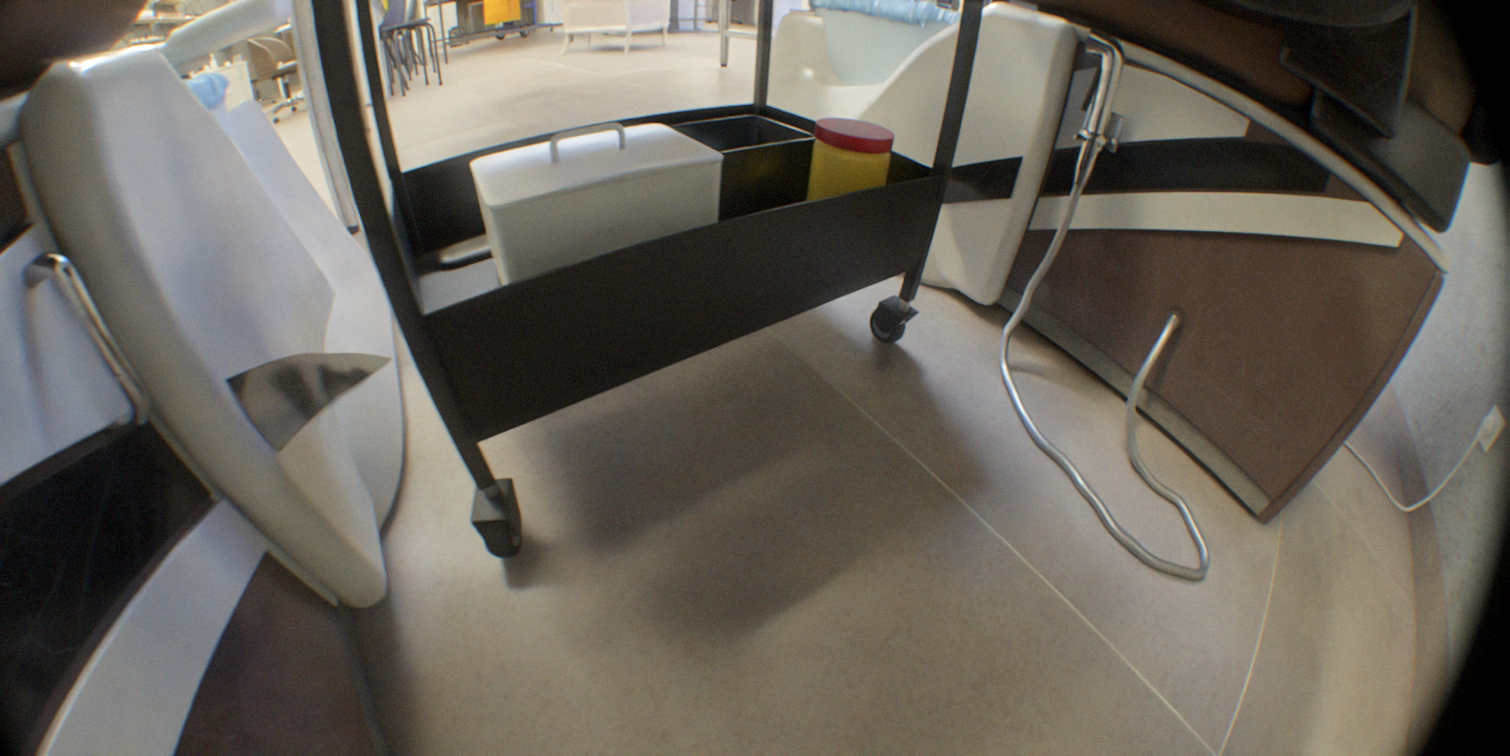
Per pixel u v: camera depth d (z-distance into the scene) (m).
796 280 0.409
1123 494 0.419
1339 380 0.227
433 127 1.523
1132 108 0.376
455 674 0.293
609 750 0.265
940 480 0.449
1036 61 0.430
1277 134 0.234
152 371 0.128
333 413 0.349
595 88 1.885
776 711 0.292
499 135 1.342
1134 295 0.467
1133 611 0.315
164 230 0.132
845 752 0.265
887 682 0.304
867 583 0.370
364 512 0.333
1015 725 0.261
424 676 0.287
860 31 0.713
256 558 0.183
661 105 1.584
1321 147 0.187
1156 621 0.301
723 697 0.300
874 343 0.608
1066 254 0.538
